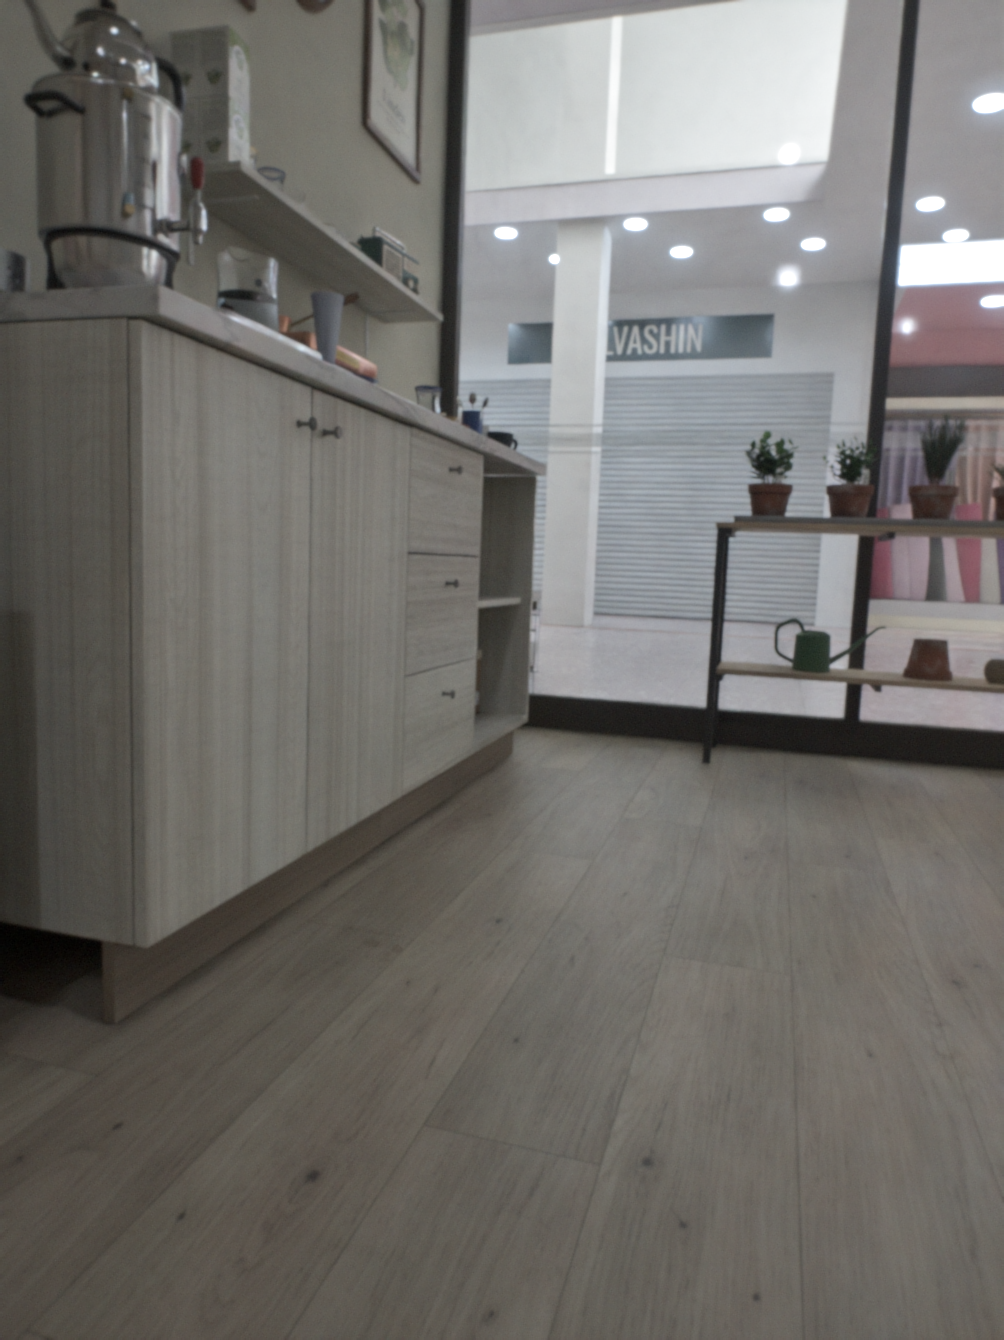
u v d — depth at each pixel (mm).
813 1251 808
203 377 1150
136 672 1084
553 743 3057
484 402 2265
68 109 1262
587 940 1461
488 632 2823
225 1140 930
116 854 1118
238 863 1306
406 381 3043
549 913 1568
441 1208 844
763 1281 772
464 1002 1240
